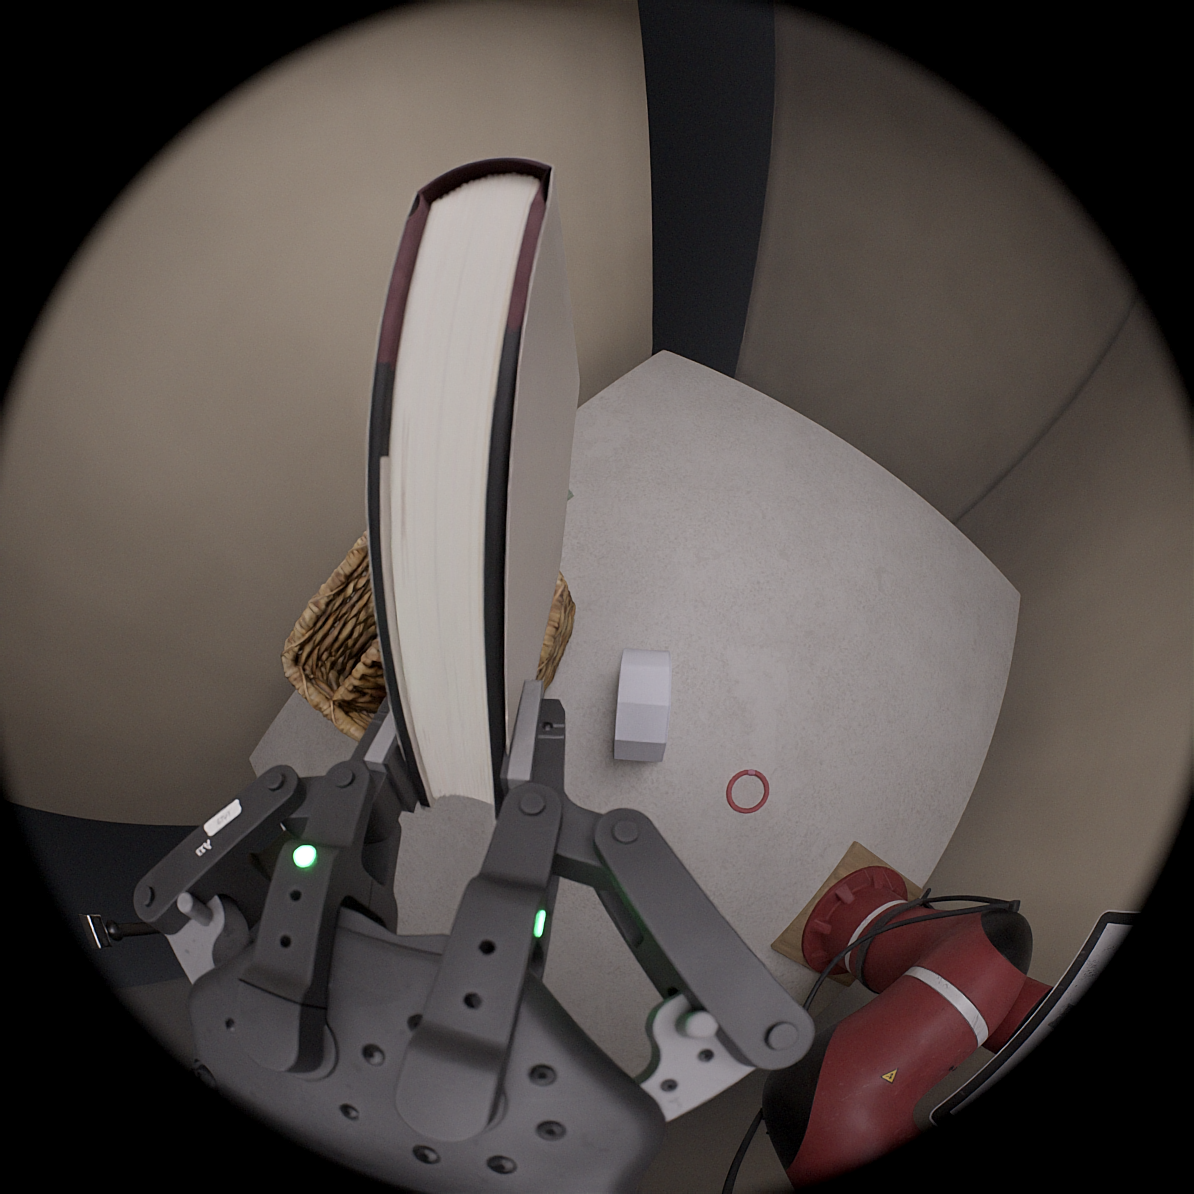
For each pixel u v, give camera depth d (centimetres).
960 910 15.4
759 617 57.2
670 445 72.8
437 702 7.4
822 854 41.5
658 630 58.1
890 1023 8.5
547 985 36.8
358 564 38.7
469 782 8.5
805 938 34.1
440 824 48.7
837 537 61.5
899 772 44.2
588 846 6.1
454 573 6.2
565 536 66.2
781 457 69.7
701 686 54.1
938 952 12.3
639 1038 30.9
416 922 41.6
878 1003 11.6
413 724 7.6
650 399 79.1
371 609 44.2
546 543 13.0
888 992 12.2
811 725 49.7
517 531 6.6
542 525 10.9
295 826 5.5
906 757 44.9
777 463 69.1
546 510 11.6
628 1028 32.1
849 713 49.5
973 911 14.0
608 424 76.7
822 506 64.3
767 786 46.4
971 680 47.3
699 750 50.5
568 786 50.1
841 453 69.4
